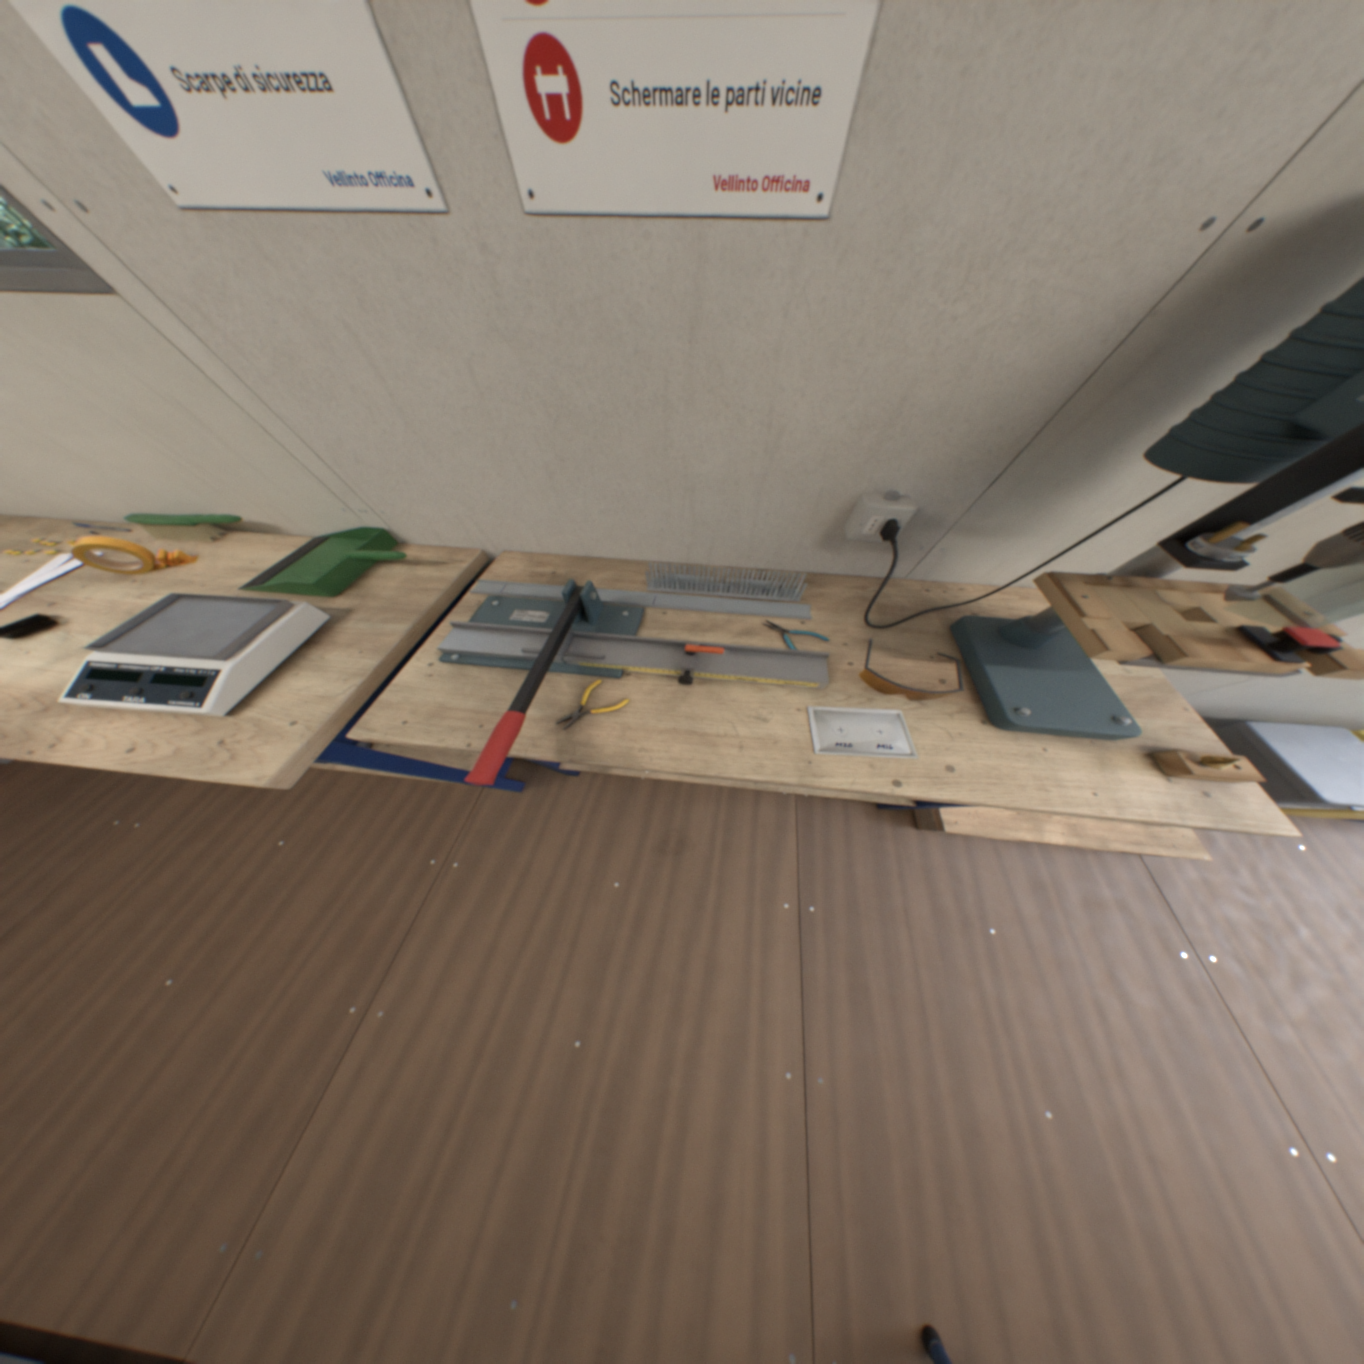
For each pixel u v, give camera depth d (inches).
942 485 21.63
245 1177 29.66
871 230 12.85
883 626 25.24
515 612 25.63
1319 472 10.23
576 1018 35.81
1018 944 39.91
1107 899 42.70
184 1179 29.57
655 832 46.86
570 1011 36.12
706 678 22.56
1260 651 13.83
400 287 15.67
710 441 20.60
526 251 14.24
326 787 50.09
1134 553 24.82
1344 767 38.33
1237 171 11.03
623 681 22.42
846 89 10.42
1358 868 45.09
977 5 9.25
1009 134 10.86
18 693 21.36
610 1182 29.70
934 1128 31.68
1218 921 41.45
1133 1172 30.31
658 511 25.74
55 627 24.81
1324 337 11.47
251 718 20.47
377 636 24.61
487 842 45.88
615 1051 34.41
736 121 11.07
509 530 29.17
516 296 15.55
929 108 10.61
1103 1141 31.33
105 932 39.70
